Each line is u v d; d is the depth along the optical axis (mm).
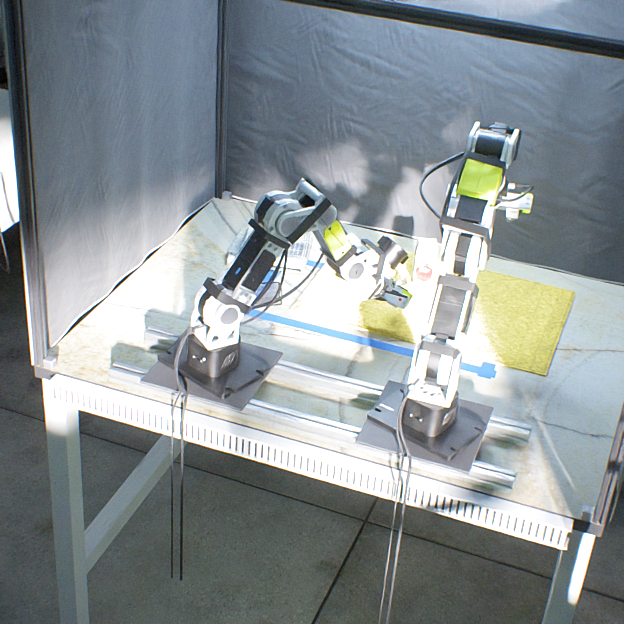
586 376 2201
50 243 2050
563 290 2490
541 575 2778
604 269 2535
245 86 2631
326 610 2618
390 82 2504
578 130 2407
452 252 1908
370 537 2845
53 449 2199
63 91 1975
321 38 2508
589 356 2266
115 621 2541
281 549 2784
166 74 2361
